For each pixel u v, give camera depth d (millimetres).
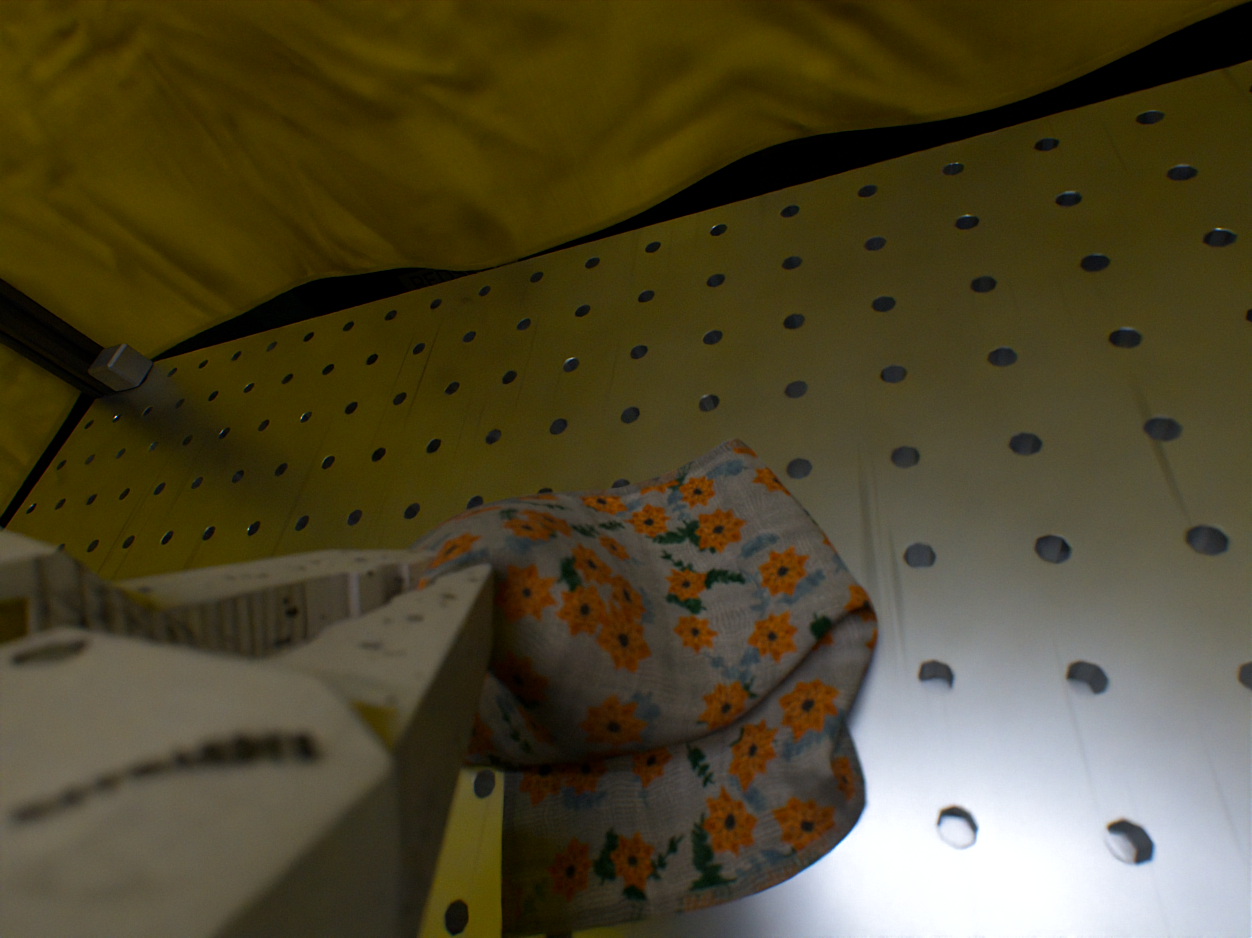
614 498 169
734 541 149
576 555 124
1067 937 101
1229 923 95
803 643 125
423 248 282
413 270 483
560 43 204
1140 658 116
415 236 276
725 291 210
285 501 242
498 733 135
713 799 126
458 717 78
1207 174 164
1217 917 96
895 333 175
